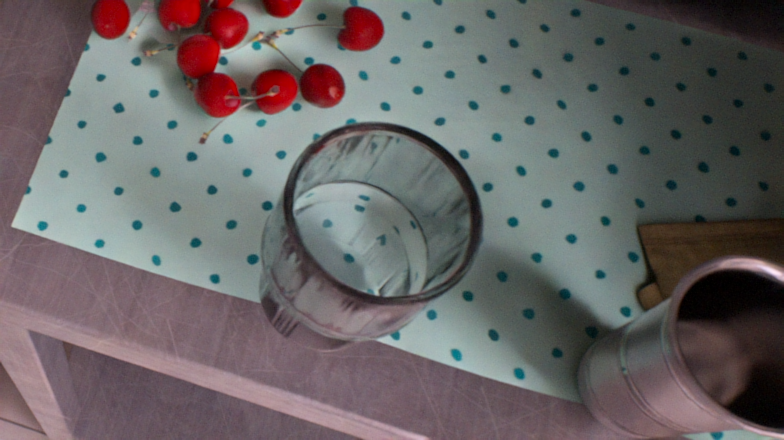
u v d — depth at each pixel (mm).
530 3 503
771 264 336
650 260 440
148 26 497
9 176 462
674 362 333
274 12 482
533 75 484
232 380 423
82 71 486
